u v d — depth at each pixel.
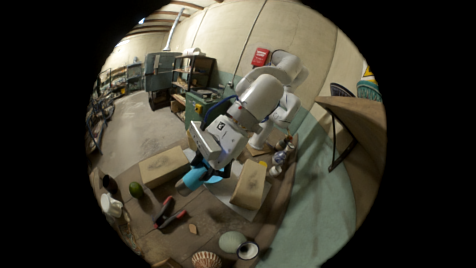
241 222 0.286
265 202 0.380
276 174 0.491
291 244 0.104
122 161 0.721
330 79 0.441
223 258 0.141
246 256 0.094
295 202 0.262
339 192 0.104
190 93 1.263
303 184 0.300
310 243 0.064
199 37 1.151
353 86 0.127
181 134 1.658
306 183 0.284
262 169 0.451
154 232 0.127
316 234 0.074
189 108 1.349
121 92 1.702
